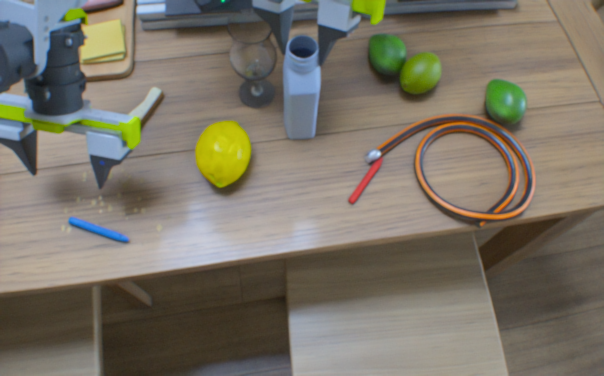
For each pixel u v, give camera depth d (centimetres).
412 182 67.6
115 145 52.1
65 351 83.2
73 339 84.2
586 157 70.2
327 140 70.3
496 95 68.9
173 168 67.6
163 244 62.6
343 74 75.8
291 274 90.5
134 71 74.9
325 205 65.6
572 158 70.1
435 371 83.6
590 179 68.6
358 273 90.9
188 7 75.0
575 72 77.5
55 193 65.4
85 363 82.5
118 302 132.2
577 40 80.8
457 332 86.6
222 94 73.5
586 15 83.8
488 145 70.6
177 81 74.3
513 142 69.6
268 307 132.7
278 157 68.8
